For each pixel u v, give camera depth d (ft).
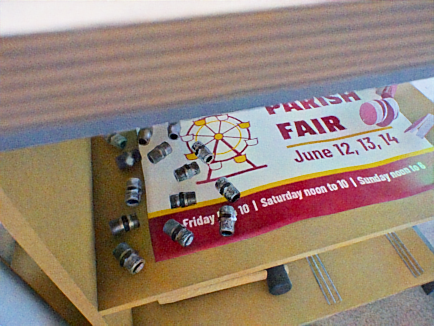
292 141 2.200
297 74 0.431
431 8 0.417
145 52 0.346
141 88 0.376
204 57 0.371
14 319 1.505
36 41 0.306
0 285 1.366
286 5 0.355
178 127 2.153
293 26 0.376
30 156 0.992
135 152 1.976
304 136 2.240
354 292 2.603
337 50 0.421
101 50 0.331
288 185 1.933
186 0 0.350
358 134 2.262
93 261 1.538
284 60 0.408
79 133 0.587
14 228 0.875
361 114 2.320
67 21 0.308
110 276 1.539
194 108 0.623
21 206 0.854
